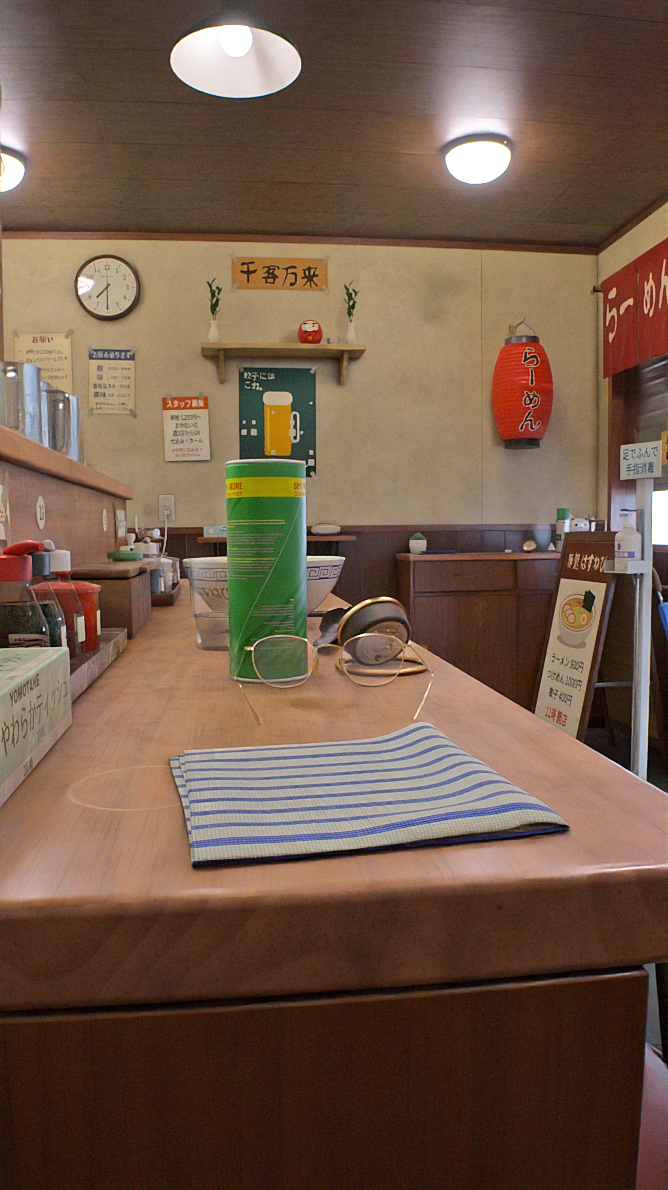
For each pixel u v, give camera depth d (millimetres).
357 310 3907
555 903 286
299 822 329
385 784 378
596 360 4063
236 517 661
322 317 3891
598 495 4102
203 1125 278
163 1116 276
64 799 372
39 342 3746
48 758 442
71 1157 273
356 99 2601
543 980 289
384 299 3917
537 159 3038
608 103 2614
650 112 2666
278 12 2135
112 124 2732
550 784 387
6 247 3697
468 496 4043
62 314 3751
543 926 286
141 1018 272
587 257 4016
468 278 3956
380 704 576
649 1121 531
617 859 296
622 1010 293
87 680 639
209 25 1451
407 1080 285
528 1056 290
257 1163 281
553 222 3679
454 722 518
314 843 307
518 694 3859
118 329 3786
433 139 2881
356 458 3964
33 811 355
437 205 3488
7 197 3310
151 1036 273
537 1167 294
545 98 2589
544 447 4068
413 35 2247
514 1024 288
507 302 3988
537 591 3807
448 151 2932
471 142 2861
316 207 3502
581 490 4108
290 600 665
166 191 3304
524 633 3838
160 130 2786
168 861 300
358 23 2189
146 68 2394
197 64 1627
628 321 3565
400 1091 285
